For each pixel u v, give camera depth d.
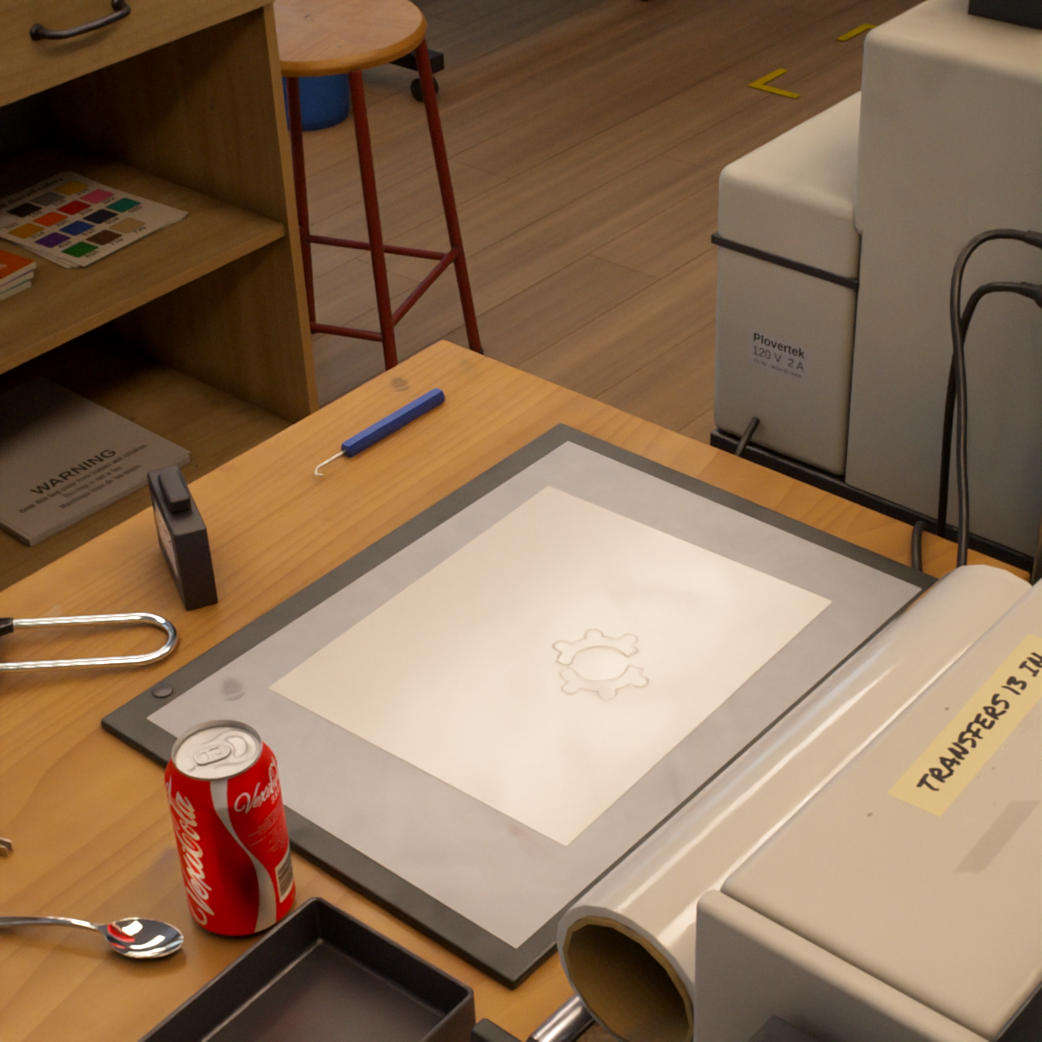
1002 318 1.417
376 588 1.353
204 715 1.244
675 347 3.435
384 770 1.193
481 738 1.214
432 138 3.172
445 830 1.147
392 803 1.168
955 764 0.789
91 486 2.902
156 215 2.864
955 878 0.736
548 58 4.643
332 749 1.212
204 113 2.842
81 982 1.069
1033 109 1.321
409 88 4.517
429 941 1.084
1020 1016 0.684
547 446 1.501
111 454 2.976
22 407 3.108
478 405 1.573
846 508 1.428
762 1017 0.737
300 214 3.370
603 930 0.923
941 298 1.446
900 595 1.322
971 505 1.518
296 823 1.157
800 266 1.522
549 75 4.551
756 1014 0.739
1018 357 1.423
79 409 3.095
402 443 1.529
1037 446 1.449
